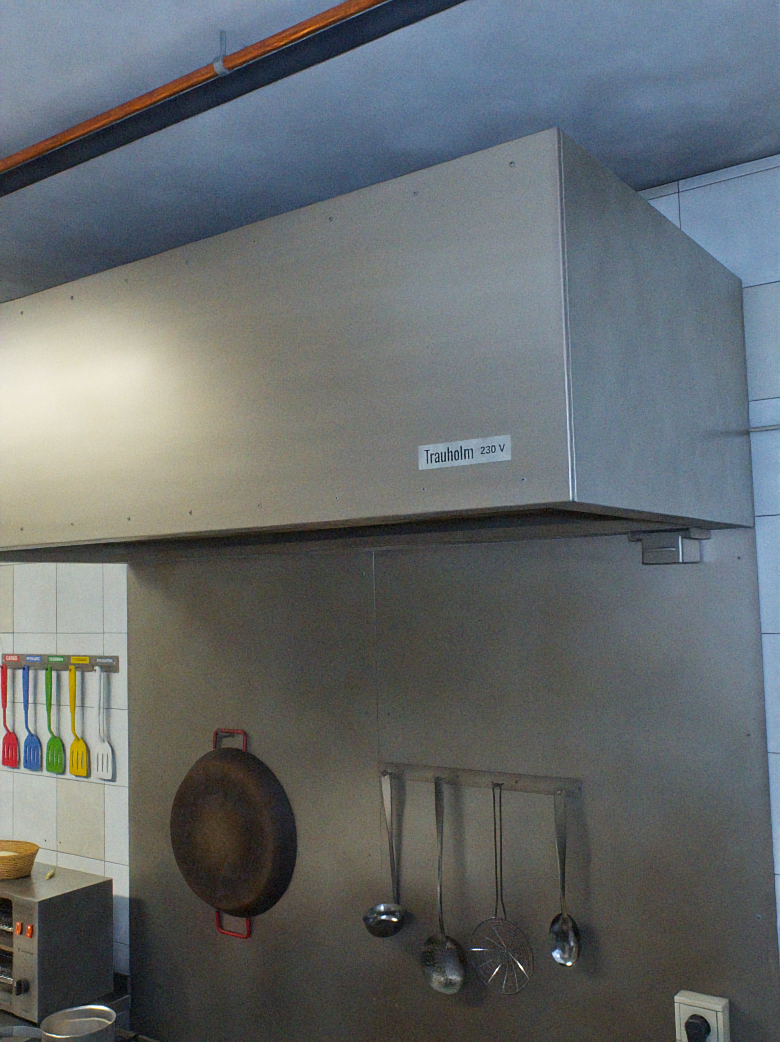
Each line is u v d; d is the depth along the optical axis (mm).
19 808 2910
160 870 2553
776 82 1499
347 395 1324
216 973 2424
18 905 2404
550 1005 1917
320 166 1750
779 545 1716
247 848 2316
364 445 1304
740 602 1745
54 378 1691
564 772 1922
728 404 1654
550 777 1934
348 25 1239
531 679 1972
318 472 1347
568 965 1866
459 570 2079
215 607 2483
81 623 2786
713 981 1743
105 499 1599
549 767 1941
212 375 1472
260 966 2344
